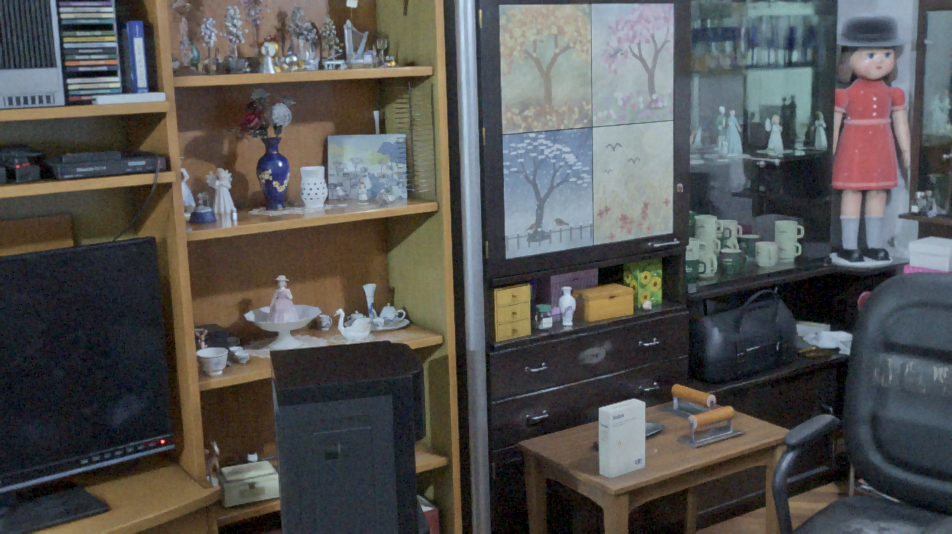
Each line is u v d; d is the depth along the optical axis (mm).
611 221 3506
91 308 2708
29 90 2475
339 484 2527
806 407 4162
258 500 3028
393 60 3054
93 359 2728
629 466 3060
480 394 3256
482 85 3156
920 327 2919
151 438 2851
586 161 3414
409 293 3399
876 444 3012
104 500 2765
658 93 3534
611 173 3476
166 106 2648
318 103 3280
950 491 2893
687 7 3539
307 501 2519
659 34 3500
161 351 2836
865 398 3023
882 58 4014
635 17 3436
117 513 2684
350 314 3445
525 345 3385
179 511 2728
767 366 4003
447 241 3187
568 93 3337
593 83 3384
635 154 3519
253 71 2968
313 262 3348
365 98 3362
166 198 2773
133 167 2646
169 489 2822
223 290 3203
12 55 2444
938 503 2927
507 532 3449
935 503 2933
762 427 3384
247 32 2833
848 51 4065
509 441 3403
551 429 3489
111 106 2578
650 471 3067
